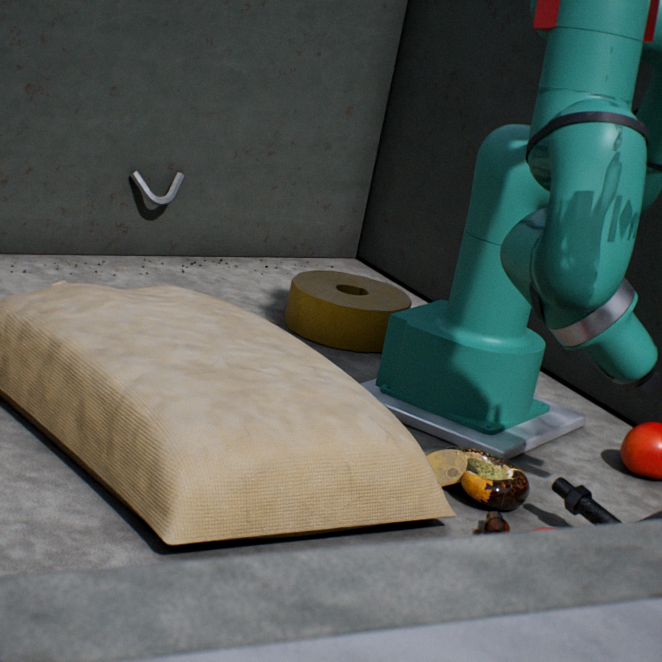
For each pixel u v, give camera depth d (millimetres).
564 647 494
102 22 2125
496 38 2199
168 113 2210
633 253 2016
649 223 1996
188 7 2175
